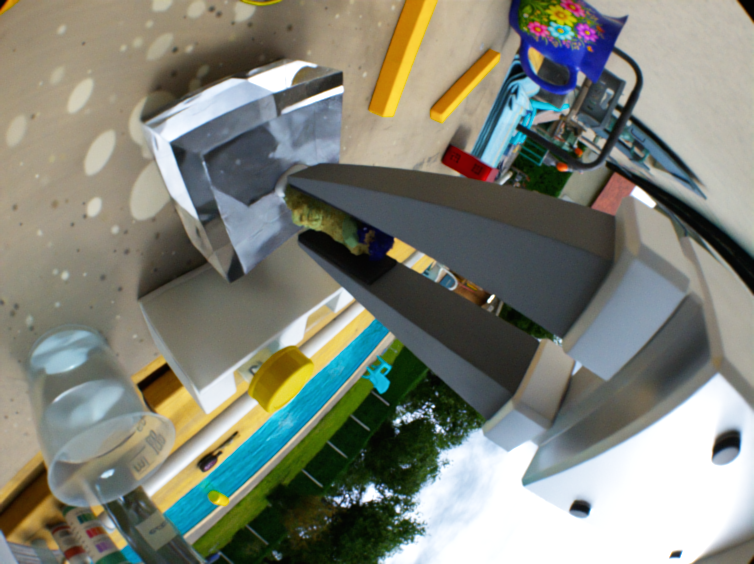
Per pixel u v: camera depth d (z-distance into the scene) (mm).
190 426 226
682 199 2049
